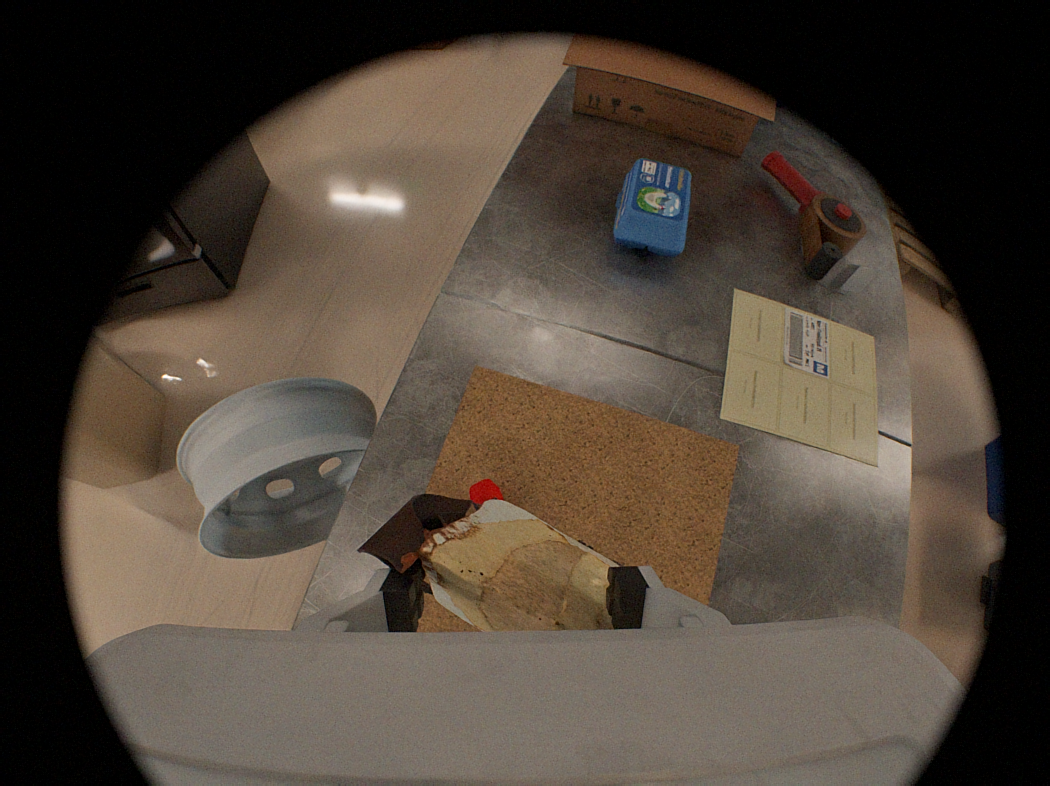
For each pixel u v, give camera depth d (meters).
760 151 0.669
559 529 0.481
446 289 0.559
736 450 0.513
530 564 0.152
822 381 0.545
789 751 0.062
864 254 0.616
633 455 0.506
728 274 0.585
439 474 0.492
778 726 0.067
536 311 0.555
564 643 0.089
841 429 0.528
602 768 0.061
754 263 0.593
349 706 0.072
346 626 0.106
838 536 0.493
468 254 0.576
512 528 0.174
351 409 0.978
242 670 0.078
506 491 0.490
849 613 0.470
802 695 0.074
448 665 0.083
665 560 0.476
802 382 0.543
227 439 0.809
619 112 0.646
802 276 0.593
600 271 0.575
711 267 0.587
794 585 0.477
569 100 0.681
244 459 0.820
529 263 0.575
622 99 0.621
